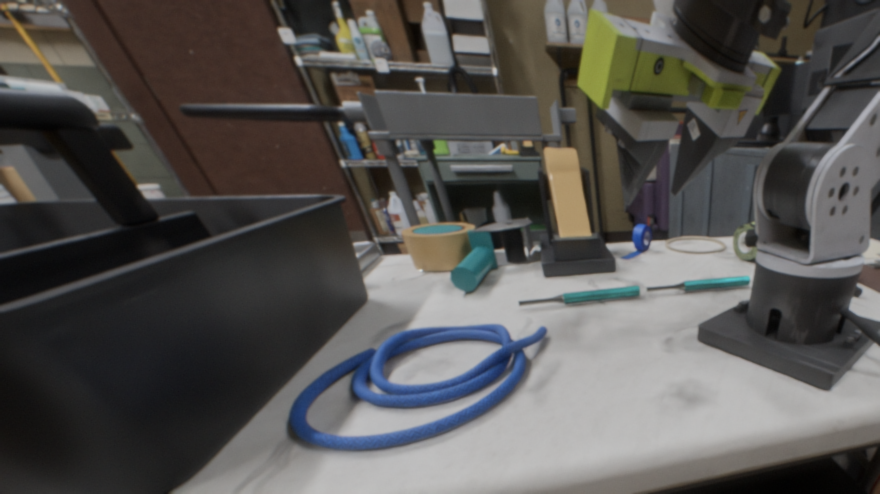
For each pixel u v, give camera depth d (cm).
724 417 27.5
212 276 24.0
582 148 335.9
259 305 27.8
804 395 30.0
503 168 203.9
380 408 27.9
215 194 273.1
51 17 218.3
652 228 290.6
